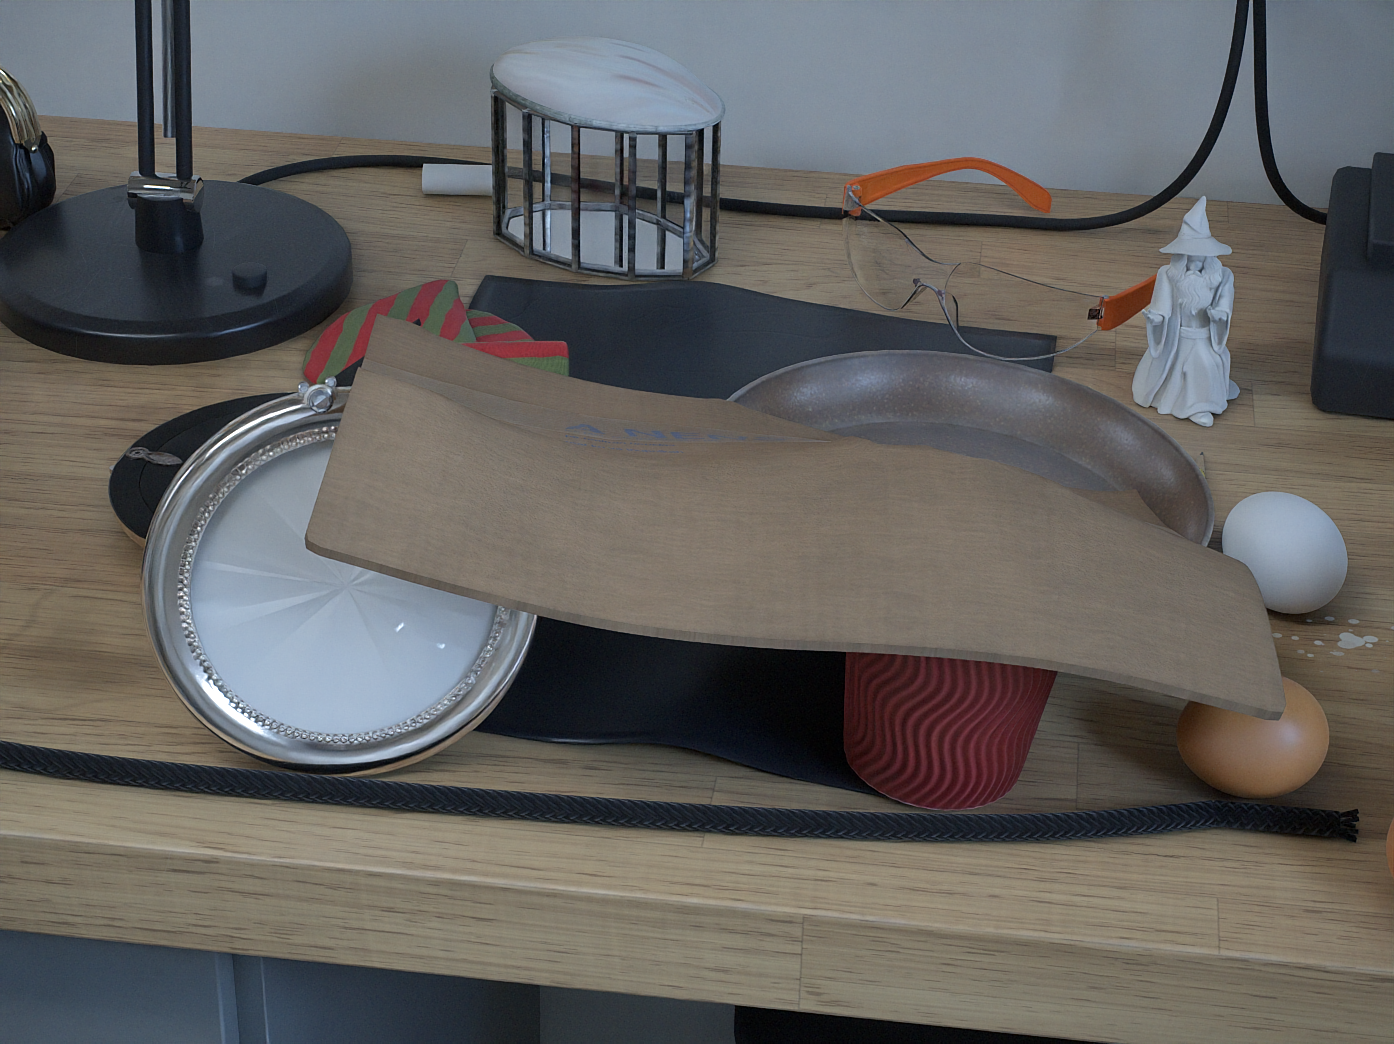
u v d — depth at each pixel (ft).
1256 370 4.281
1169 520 3.828
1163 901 3.198
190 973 3.444
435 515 3.088
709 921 3.193
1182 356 4.106
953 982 3.192
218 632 3.282
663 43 4.848
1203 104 4.777
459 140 4.990
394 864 3.227
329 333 4.269
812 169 4.931
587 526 3.150
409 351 3.724
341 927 3.268
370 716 3.345
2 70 4.501
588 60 4.416
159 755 3.396
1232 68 4.413
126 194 4.585
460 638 3.341
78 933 3.325
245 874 3.247
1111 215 4.645
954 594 3.110
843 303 4.443
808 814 3.272
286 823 3.288
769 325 4.358
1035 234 4.669
